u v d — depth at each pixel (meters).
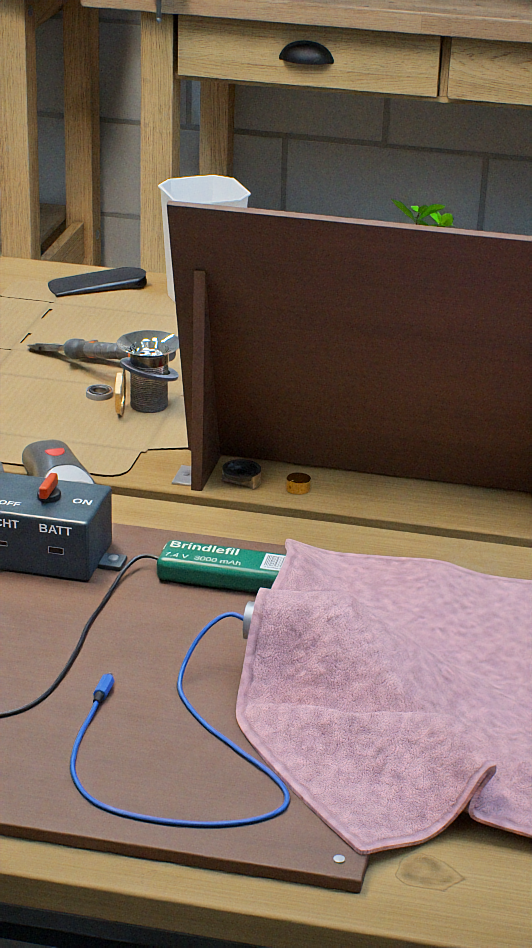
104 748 1.521
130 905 1.387
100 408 2.113
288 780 1.483
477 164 4.194
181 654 1.649
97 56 4.210
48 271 2.493
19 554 1.755
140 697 1.587
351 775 1.489
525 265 1.762
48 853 1.419
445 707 1.553
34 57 3.786
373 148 4.228
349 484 1.973
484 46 3.483
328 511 1.920
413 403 1.912
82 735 1.532
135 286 2.436
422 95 3.547
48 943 2.301
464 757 1.454
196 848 1.411
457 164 4.203
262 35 3.561
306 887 1.394
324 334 1.873
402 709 1.533
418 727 1.495
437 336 1.844
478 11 3.444
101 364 2.221
